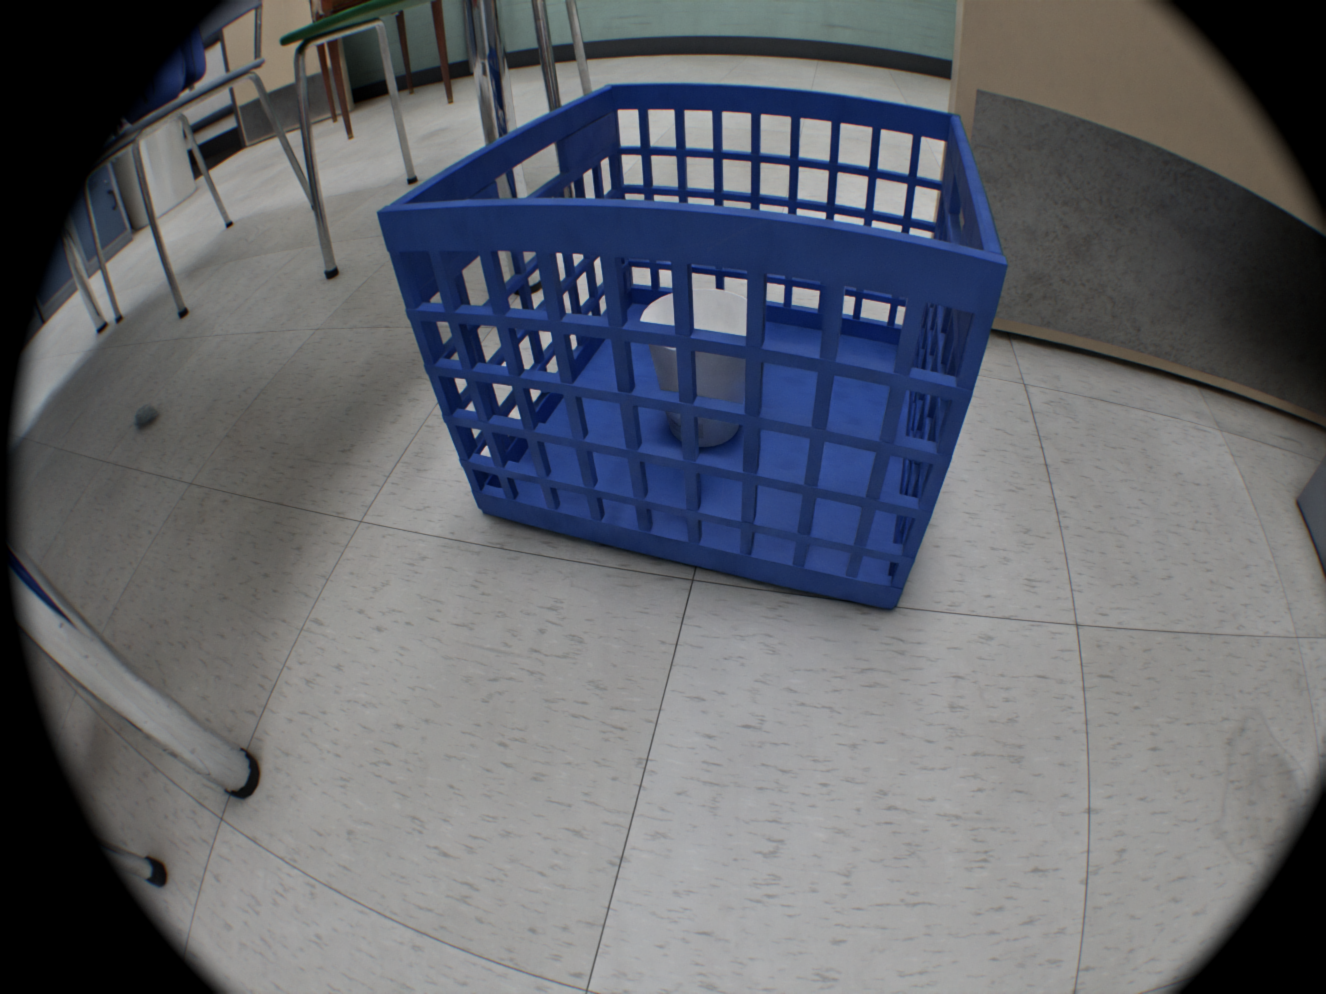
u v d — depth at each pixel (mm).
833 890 313
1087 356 659
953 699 393
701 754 378
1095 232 534
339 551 493
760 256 267
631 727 392
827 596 455
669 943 295
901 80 1937
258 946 255
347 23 635
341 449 582
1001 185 533
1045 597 441
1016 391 610
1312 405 553
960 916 290
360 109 2329
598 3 2125
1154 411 592
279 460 577
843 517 480
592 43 2293
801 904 308
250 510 529
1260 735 324
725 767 372
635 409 369
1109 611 427
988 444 556
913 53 2063
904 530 402
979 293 244
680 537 446
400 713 395
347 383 659
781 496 496
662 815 351
